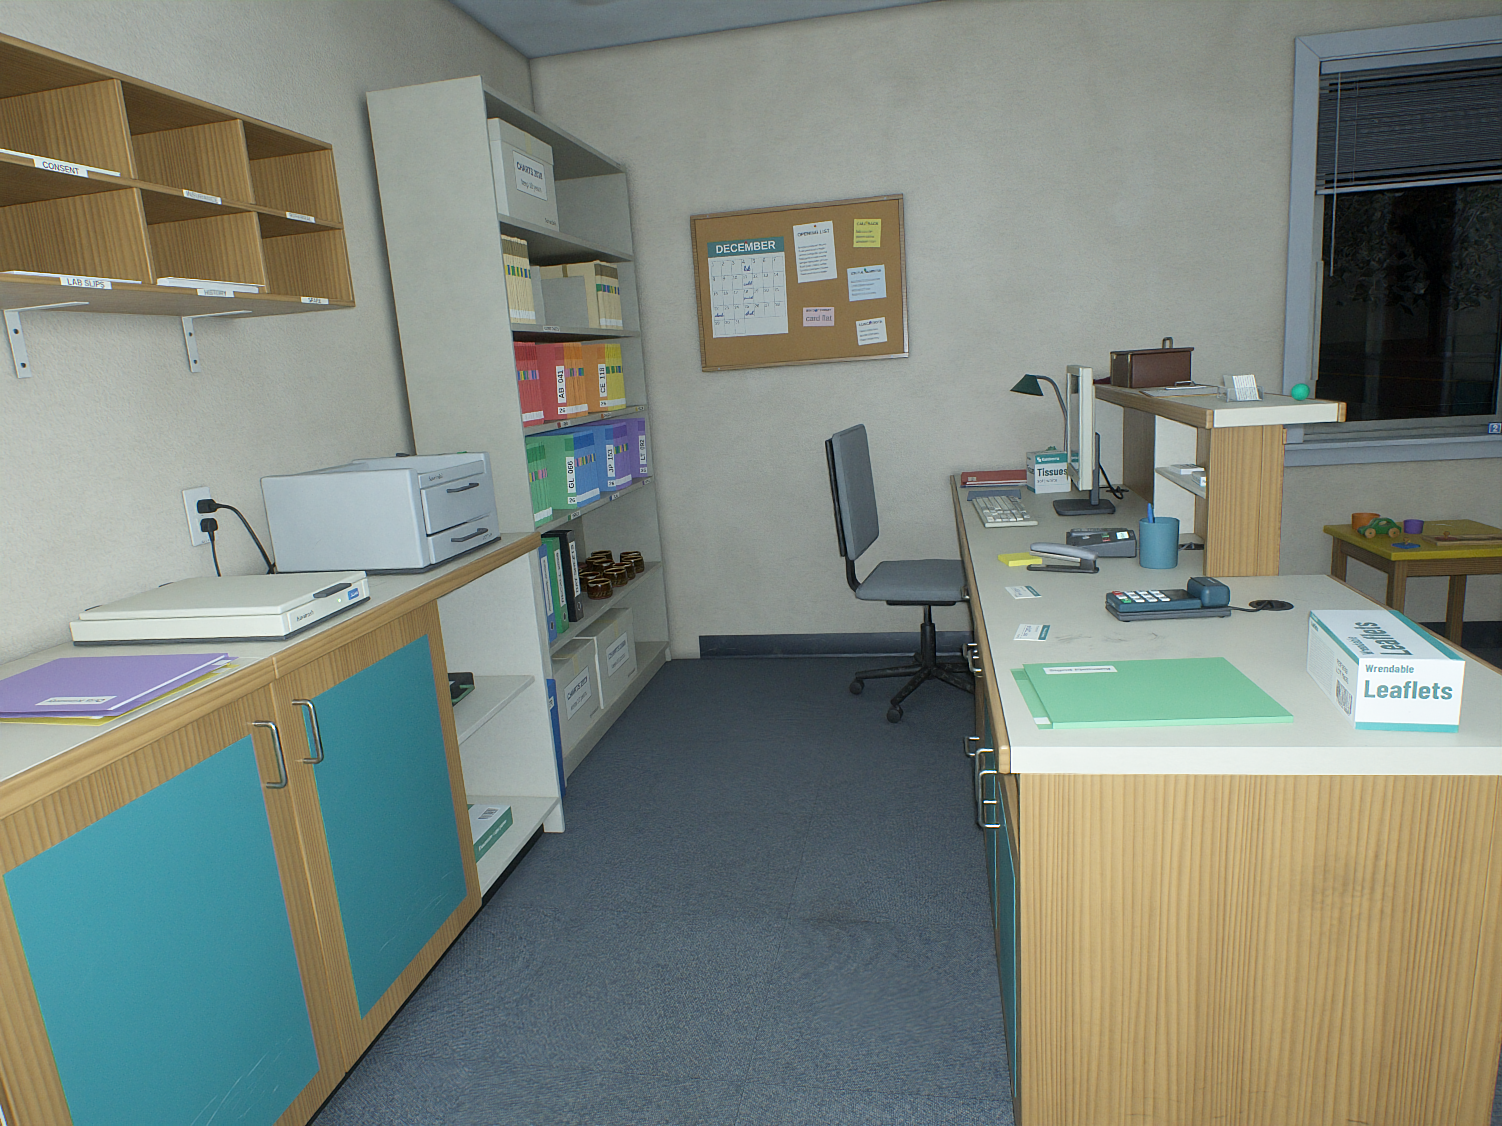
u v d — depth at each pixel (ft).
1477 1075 3.752
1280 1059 3.889
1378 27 10.199
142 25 5.921
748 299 12.042
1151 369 8.823
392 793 5.741
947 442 12.044
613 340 12.414
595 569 12.142
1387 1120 3.865
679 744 10.318
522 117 9.034
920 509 12.296
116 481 5.667
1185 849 3.762
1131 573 6.424
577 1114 5.218
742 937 6.749
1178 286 11.153
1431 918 3.645
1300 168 10.597
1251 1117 3.972
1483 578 11.253
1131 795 3.752
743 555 12.868
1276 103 10.543
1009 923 4.559
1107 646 4.940
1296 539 11.544
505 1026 5.982
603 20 10.783
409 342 8.683
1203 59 10.577
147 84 4.748
